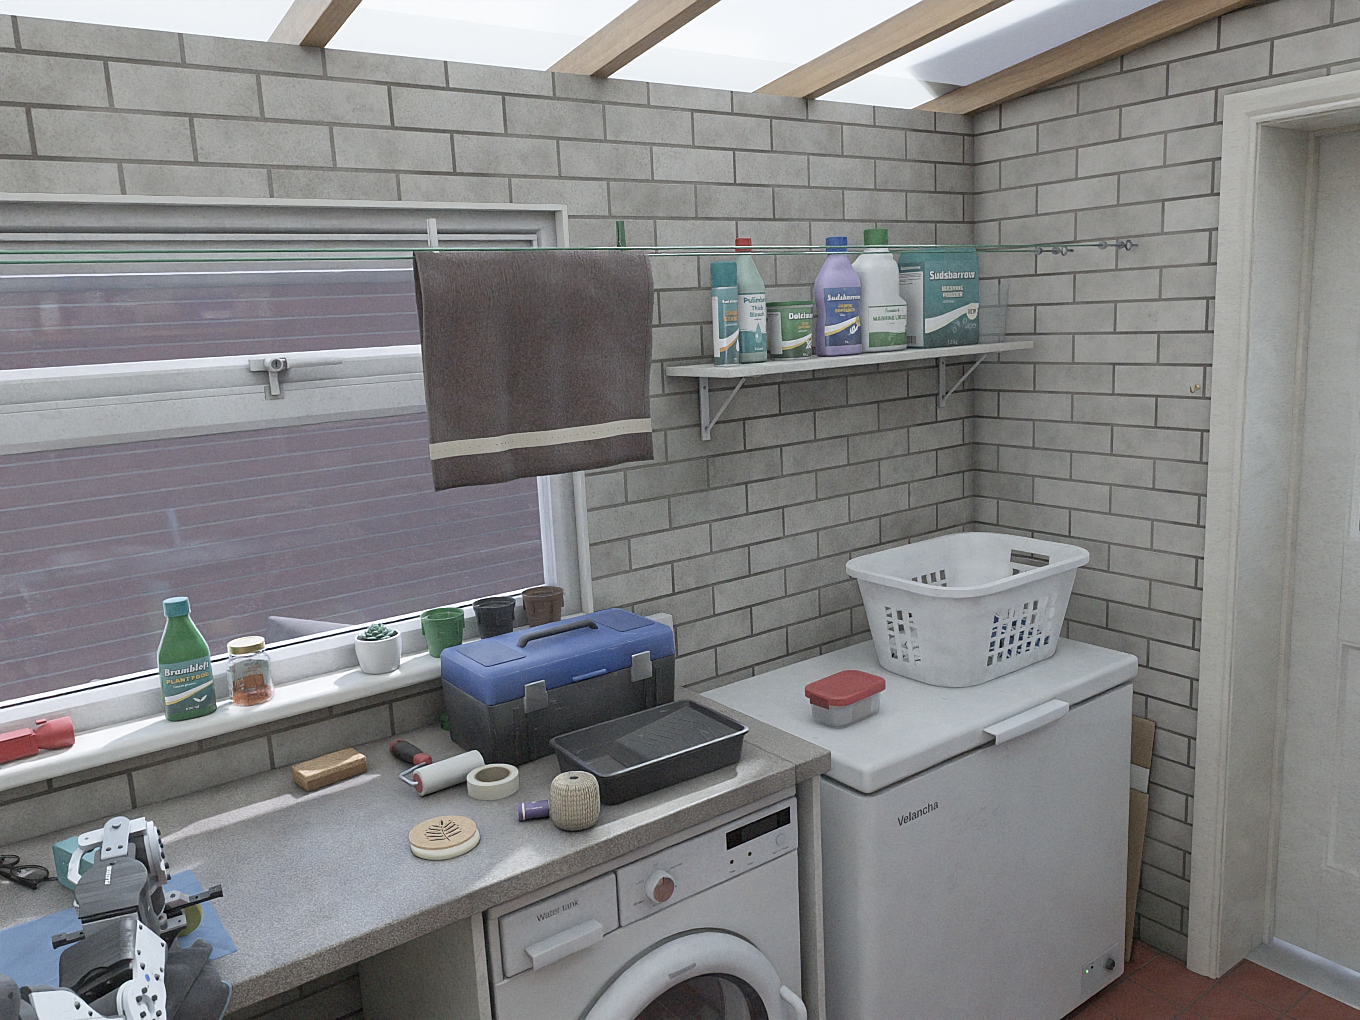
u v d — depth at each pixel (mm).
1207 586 2448
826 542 2651
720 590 2462
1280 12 2165
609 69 2080
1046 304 2702
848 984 2035
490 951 1530
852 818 1955
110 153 1625
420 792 1738
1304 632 2553
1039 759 2235
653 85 2191
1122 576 2641
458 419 1677
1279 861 2685
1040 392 2754
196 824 1683
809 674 2401
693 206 2288
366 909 1414
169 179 1677
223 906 1438
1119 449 2597
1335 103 2100
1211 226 2340
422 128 1911
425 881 1477
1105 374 2598
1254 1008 2478
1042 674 2329
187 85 1677
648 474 2300
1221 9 2213
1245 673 2484
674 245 2270
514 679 1813
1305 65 2143
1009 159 2727
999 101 2684
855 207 2575
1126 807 2474
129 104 1632
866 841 1946
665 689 2015
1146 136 2428
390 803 1723
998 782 2156
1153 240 2451
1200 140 2332
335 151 1825
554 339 1752
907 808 1991
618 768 1806
